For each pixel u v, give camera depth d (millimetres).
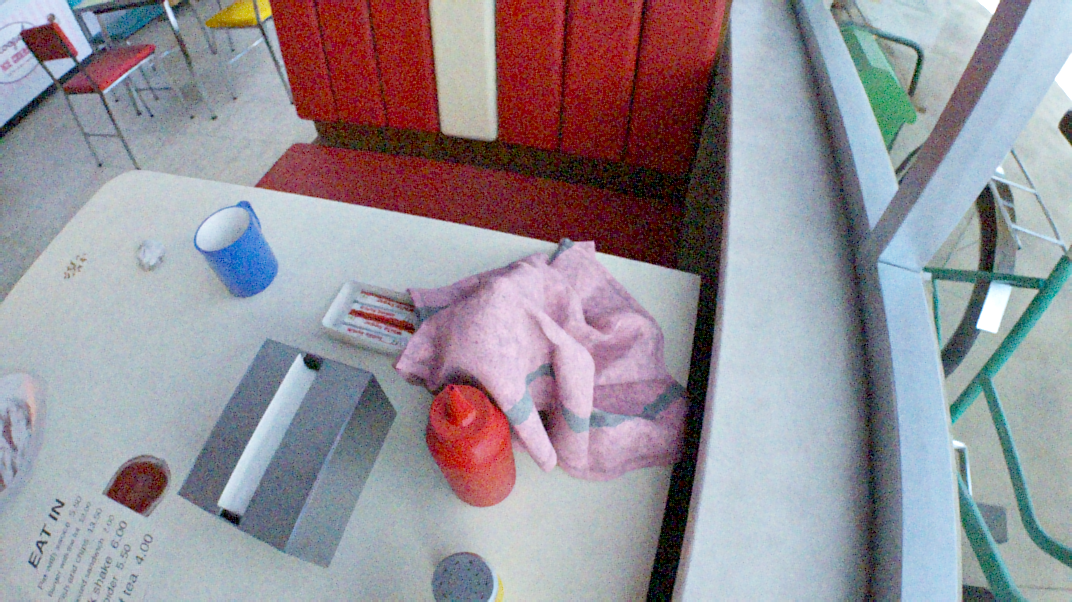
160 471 458
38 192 2017
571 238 1019
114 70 1744
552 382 439
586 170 1219
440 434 332
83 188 1988
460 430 334
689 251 1612
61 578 375
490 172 1148
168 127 2241
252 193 722
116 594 375
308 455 386
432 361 396
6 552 382
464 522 439
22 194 2027
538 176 1227
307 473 377
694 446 514
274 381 427
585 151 1087
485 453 350
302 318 578
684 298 585
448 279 608
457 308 365
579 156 1190
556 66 963
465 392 351
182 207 714
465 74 1029
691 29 827
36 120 2572
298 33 1048
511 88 1025
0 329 575
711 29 815
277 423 420
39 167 2171
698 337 594
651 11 826
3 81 2366
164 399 511
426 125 1154
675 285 596
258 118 2199
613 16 853
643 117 987
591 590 401
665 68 897
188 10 3465
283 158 1222
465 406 329
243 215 578
